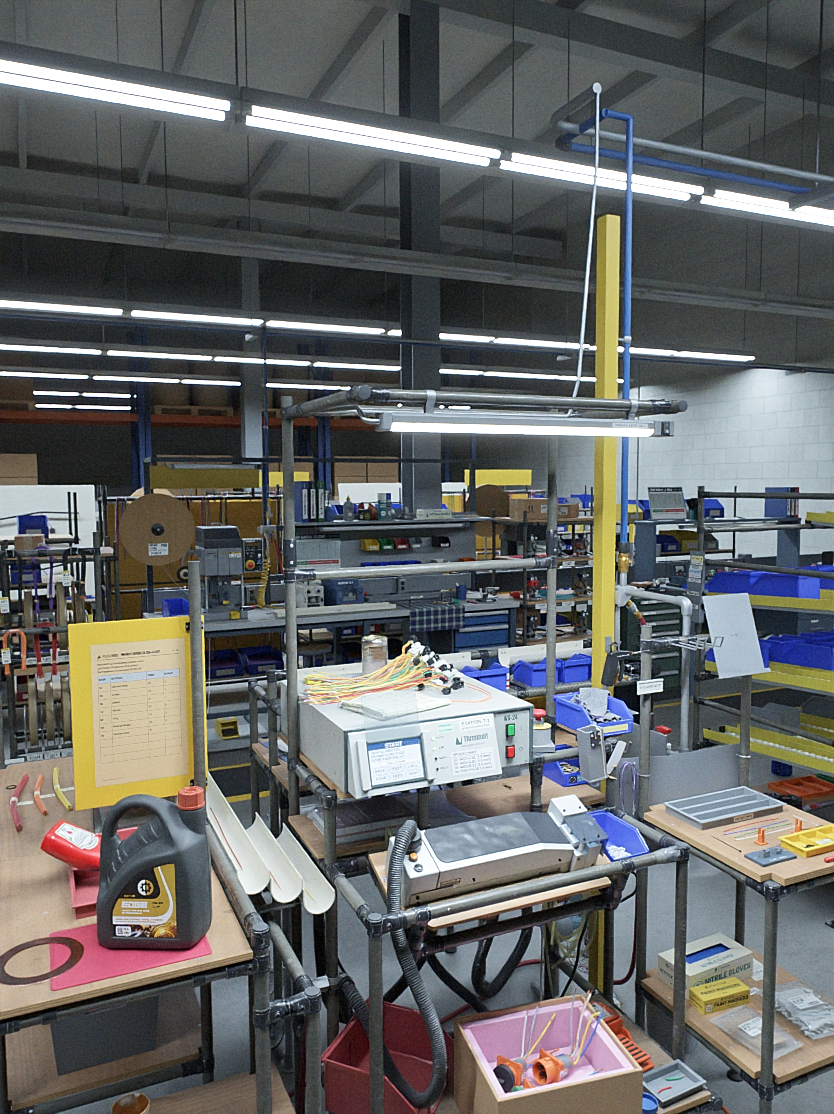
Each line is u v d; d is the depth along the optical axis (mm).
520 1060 1850
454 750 1956
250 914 1565
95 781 1953
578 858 1943
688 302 6995
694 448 11565
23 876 1788
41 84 3135
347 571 2198
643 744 2300
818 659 3797
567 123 2588
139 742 1988
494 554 6685
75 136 10274
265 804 4744
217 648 7373
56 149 10669
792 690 7203
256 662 7230
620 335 13025
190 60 8050
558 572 7531
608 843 2203
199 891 1504
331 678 2226
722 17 7620
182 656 2015
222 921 1599
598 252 2546
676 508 7576
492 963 3163
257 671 7097
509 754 2044
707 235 11297
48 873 1801
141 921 1486
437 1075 1714
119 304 7221
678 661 6951
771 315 10385
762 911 3532
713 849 2071
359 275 17242
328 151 10787
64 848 1701
